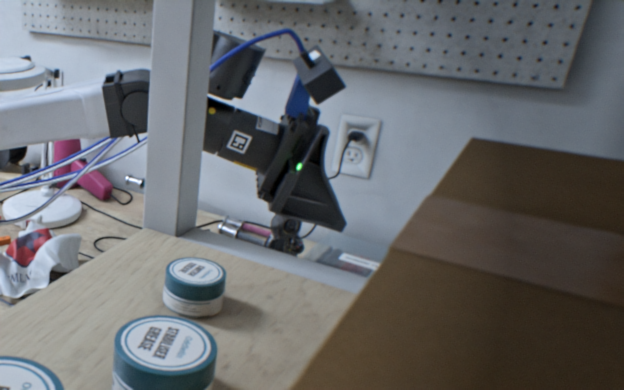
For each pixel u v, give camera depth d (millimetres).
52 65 1583
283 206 666
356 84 1136
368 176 1174
